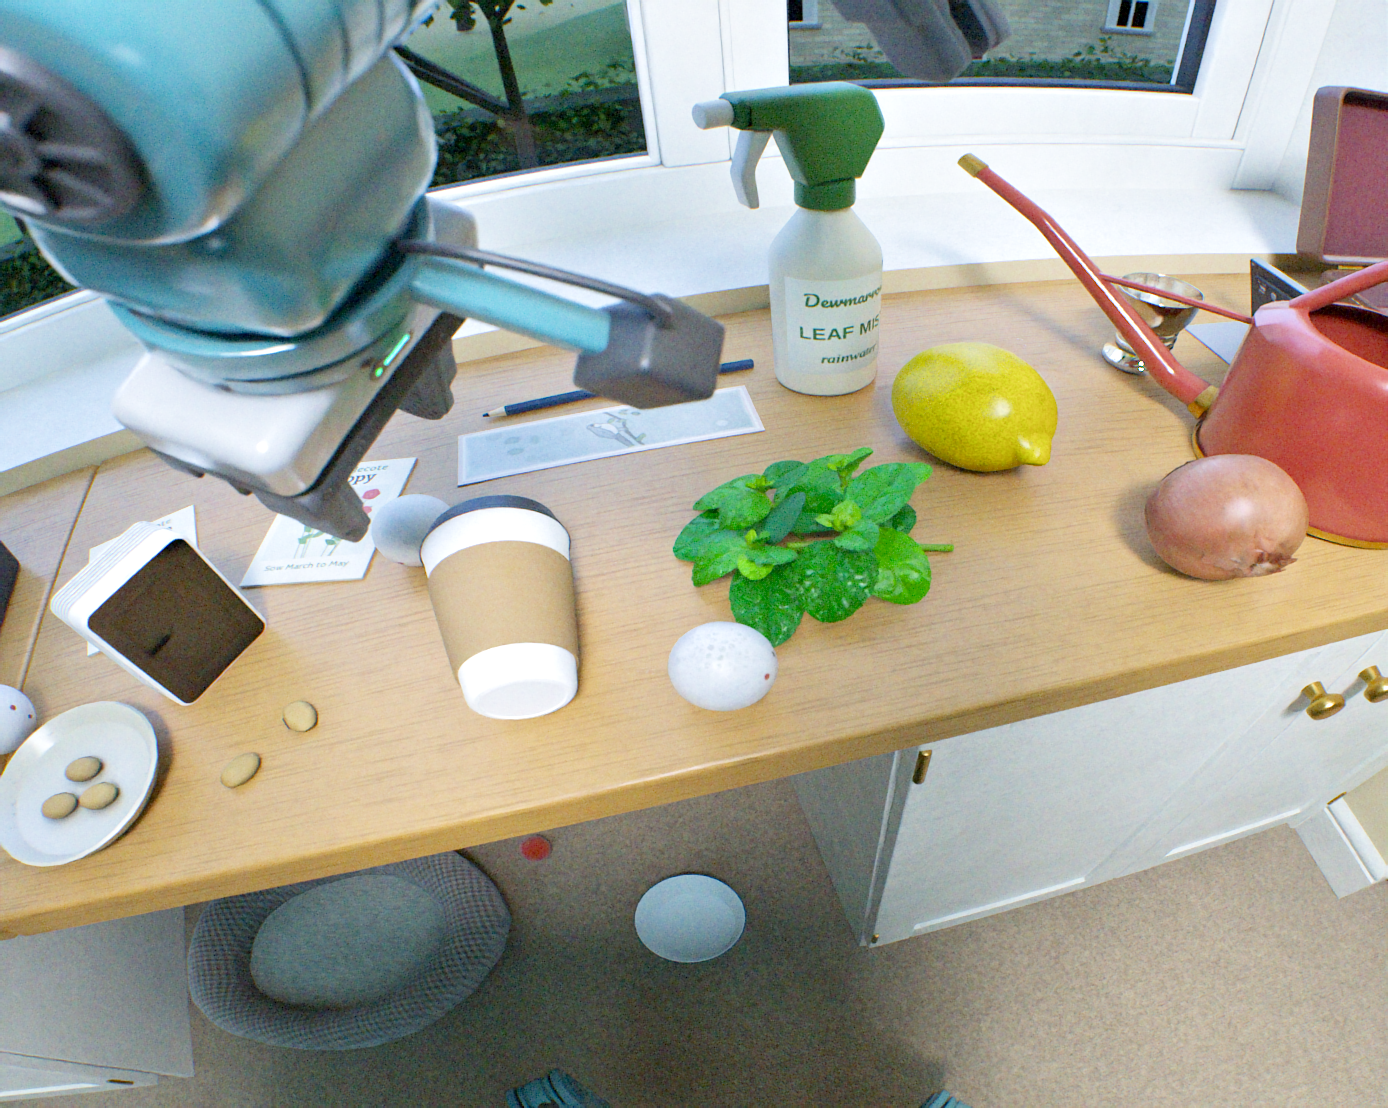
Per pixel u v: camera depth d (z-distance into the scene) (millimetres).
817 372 466
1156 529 373
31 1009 682
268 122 75
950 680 367
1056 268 581
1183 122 628
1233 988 1006
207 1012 873
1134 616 389
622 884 1096
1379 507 388
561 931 1056
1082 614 389
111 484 462
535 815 339
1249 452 411
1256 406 391
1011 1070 954
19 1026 654
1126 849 861
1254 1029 972
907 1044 975
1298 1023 974
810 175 357
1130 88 600
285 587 402
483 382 504
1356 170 507
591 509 430
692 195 596
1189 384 450
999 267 570
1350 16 497
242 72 65
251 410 160
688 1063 959
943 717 360
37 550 428
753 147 332
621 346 169
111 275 109
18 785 318
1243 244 610
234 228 100
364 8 75
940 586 398
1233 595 398
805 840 1136
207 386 157
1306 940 1040
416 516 376
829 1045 975
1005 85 582
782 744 349
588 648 377
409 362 201
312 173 106
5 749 326
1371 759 870
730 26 467
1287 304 376
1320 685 531
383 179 121
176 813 325
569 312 167
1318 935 1043
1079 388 497
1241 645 383
